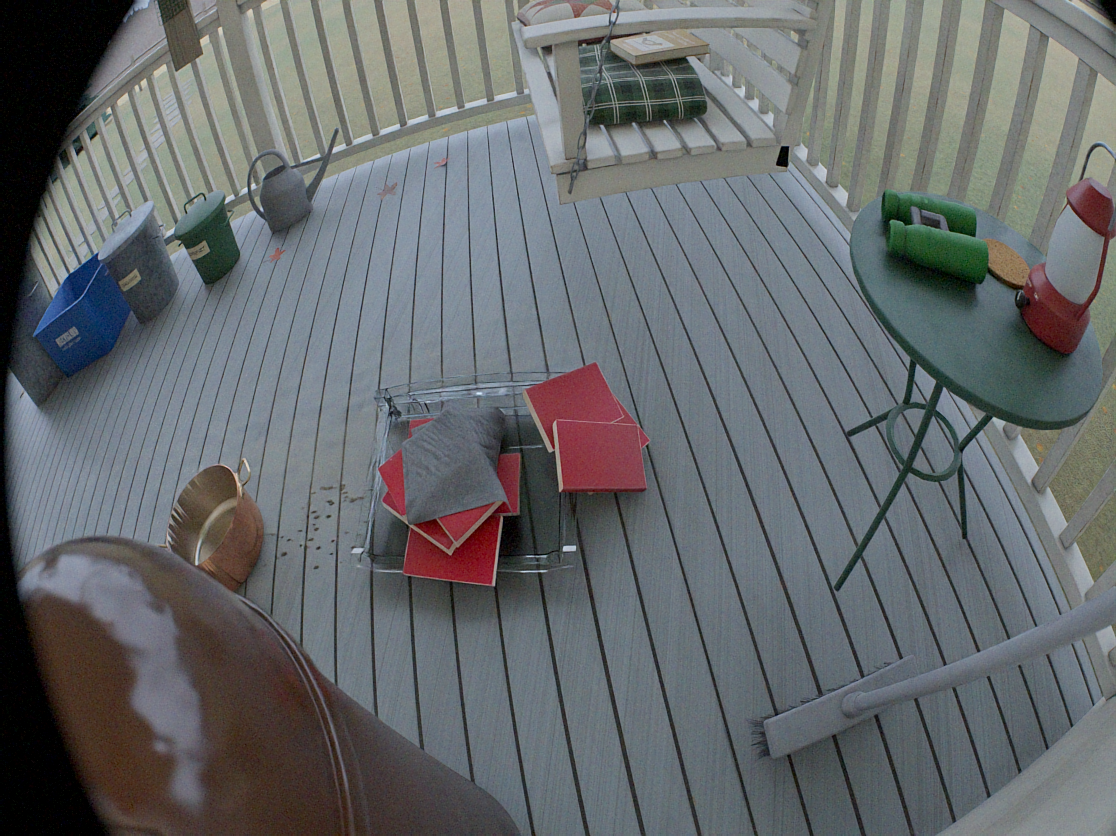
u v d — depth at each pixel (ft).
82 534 3.578
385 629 3.166
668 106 3.310
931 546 3.249
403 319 4.748
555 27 2.545
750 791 2.561
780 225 5.228
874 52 3.536
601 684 2.957
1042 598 2.916
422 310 4.792
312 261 5.508
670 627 3.118
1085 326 1.689
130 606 0.619
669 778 2.643
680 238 5.137
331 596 3.291
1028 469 3.016
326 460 3.918
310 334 4.783
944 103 3.060
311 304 5.045
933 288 2.039
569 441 3.399
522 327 4.559
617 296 4.699
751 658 2.977
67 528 3.622
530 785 2.649
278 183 5.671
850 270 4.813
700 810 2.530
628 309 4.599
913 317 1.940
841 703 2.434
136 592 0.652
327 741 0.946
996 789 2.306
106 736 0.450
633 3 4.409
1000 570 3.083
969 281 2.038
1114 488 2.186
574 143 3.035
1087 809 0.941
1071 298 1.674
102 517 3.691
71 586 0.545
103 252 4.493
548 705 2.899
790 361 4.197
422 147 6.833
